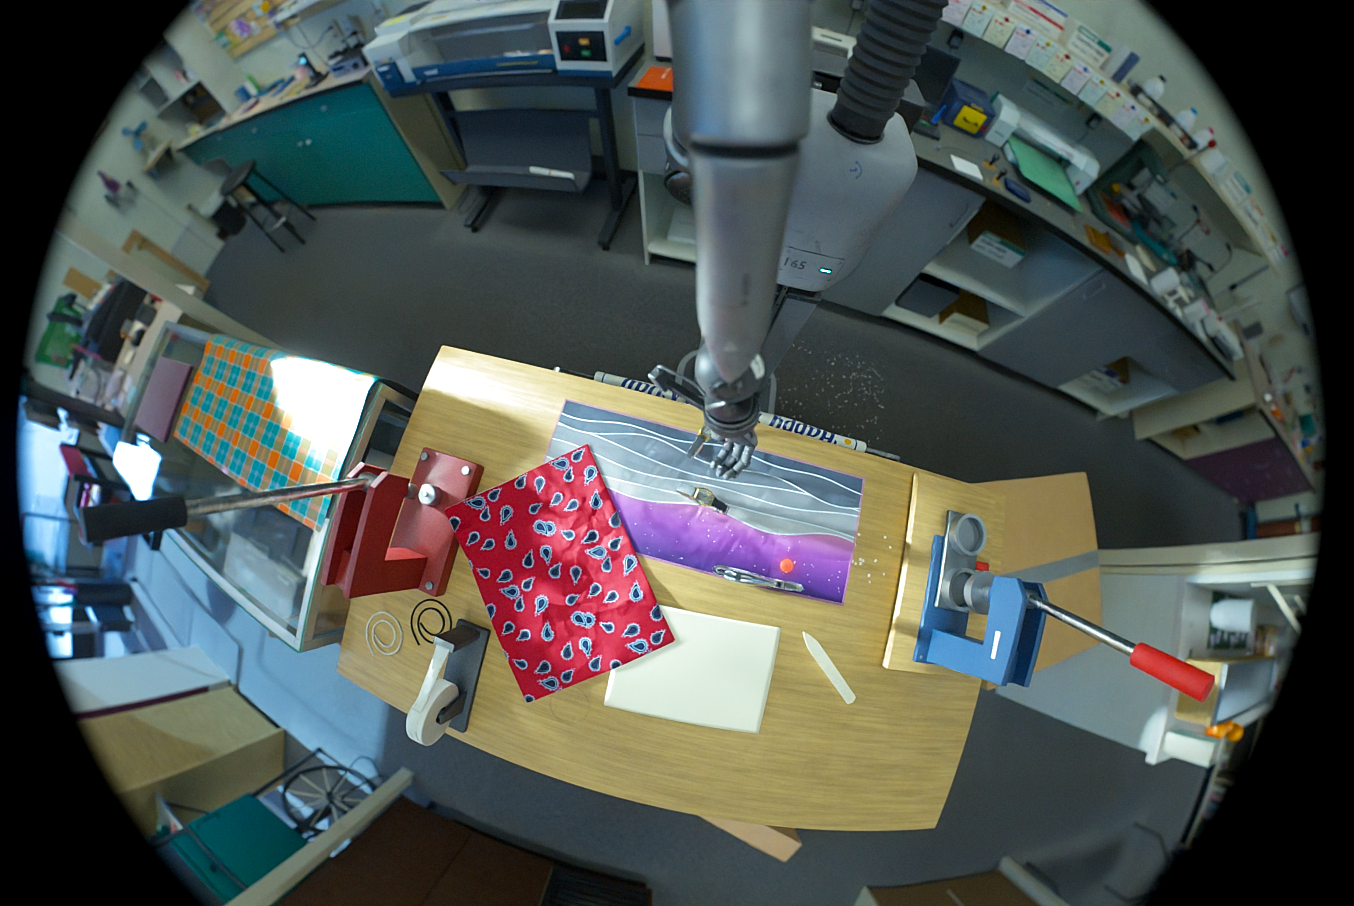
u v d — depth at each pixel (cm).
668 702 49.3
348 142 133.0
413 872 73.2
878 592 54.0
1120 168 70.9
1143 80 44.1
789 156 16.1
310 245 184.0
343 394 53.1
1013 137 84.8
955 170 80.7
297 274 178.0
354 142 133.4
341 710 120.3
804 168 31.8
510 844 108.9
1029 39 52.0
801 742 48.3
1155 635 60.2
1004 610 37.0
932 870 102.8
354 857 66.9
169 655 96.8
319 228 187.8
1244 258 58.7
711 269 22.8
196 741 71.1
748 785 46.6
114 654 104.3
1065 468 151.6
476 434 59.6
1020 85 76.7
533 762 47.0
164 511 15.0
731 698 49.5
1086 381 146.9
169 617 120.9
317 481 50.1
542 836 111.4
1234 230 55.0
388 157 144.7
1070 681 85.3
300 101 100.8
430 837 91.7
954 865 102.4
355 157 143.8
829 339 165.6
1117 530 142.8
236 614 126.8
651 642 51.3
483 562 54.4
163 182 117.8
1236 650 46.7
